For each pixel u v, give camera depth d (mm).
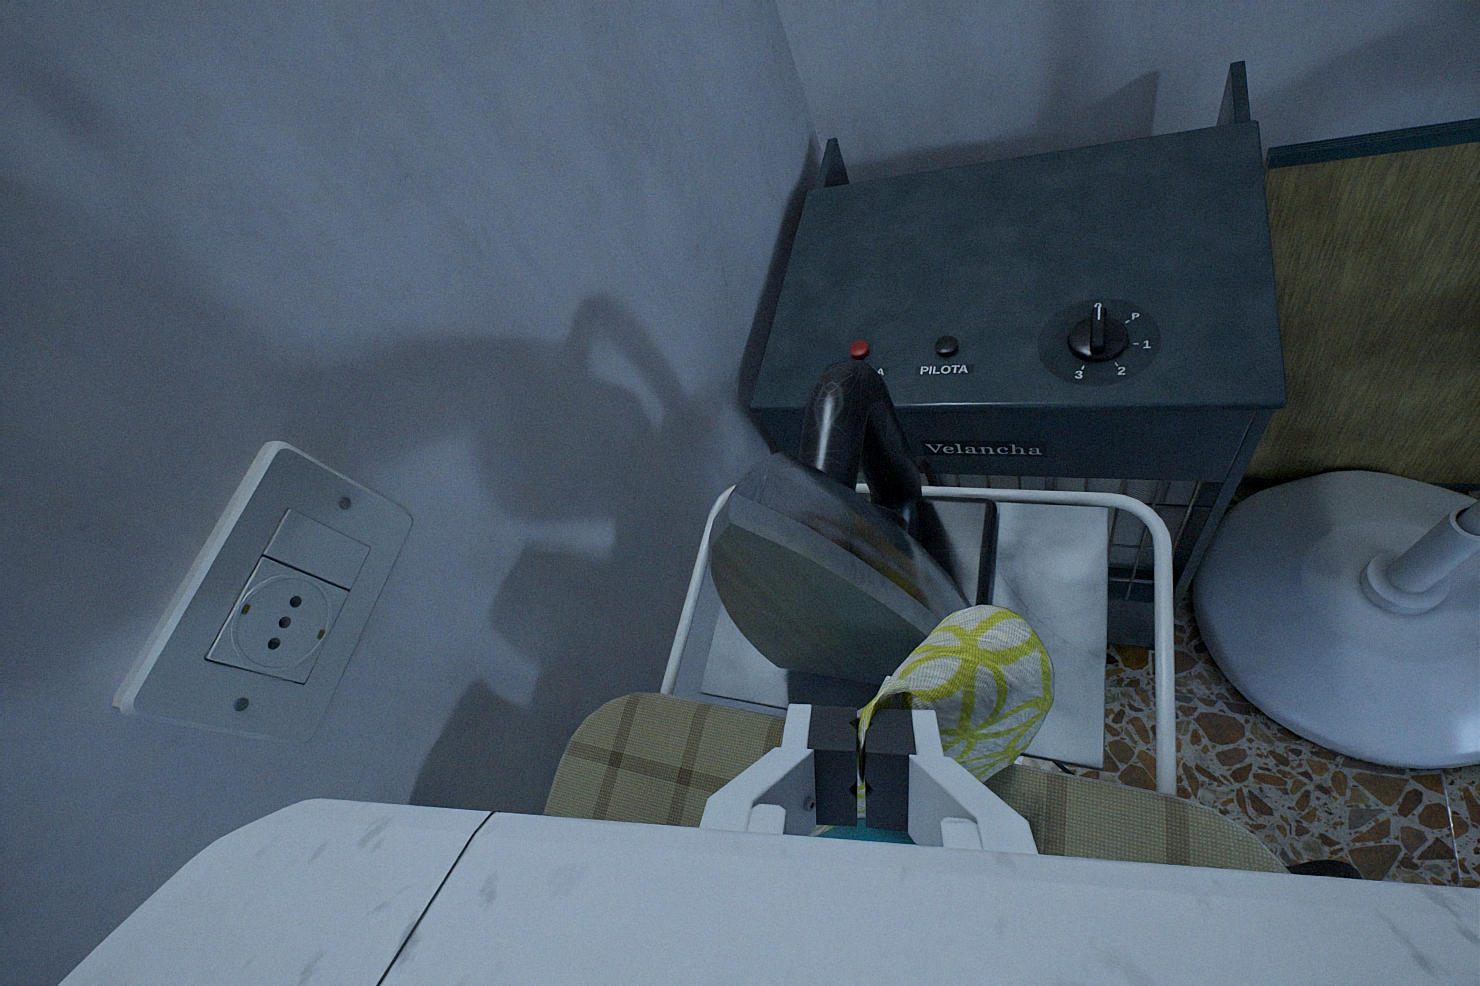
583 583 494
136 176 249
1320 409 991
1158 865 91
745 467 735
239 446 284
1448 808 880
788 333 690
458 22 374
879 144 880
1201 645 1063
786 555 202
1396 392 936
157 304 257
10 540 224
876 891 88
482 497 404
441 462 377
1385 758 883
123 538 251
